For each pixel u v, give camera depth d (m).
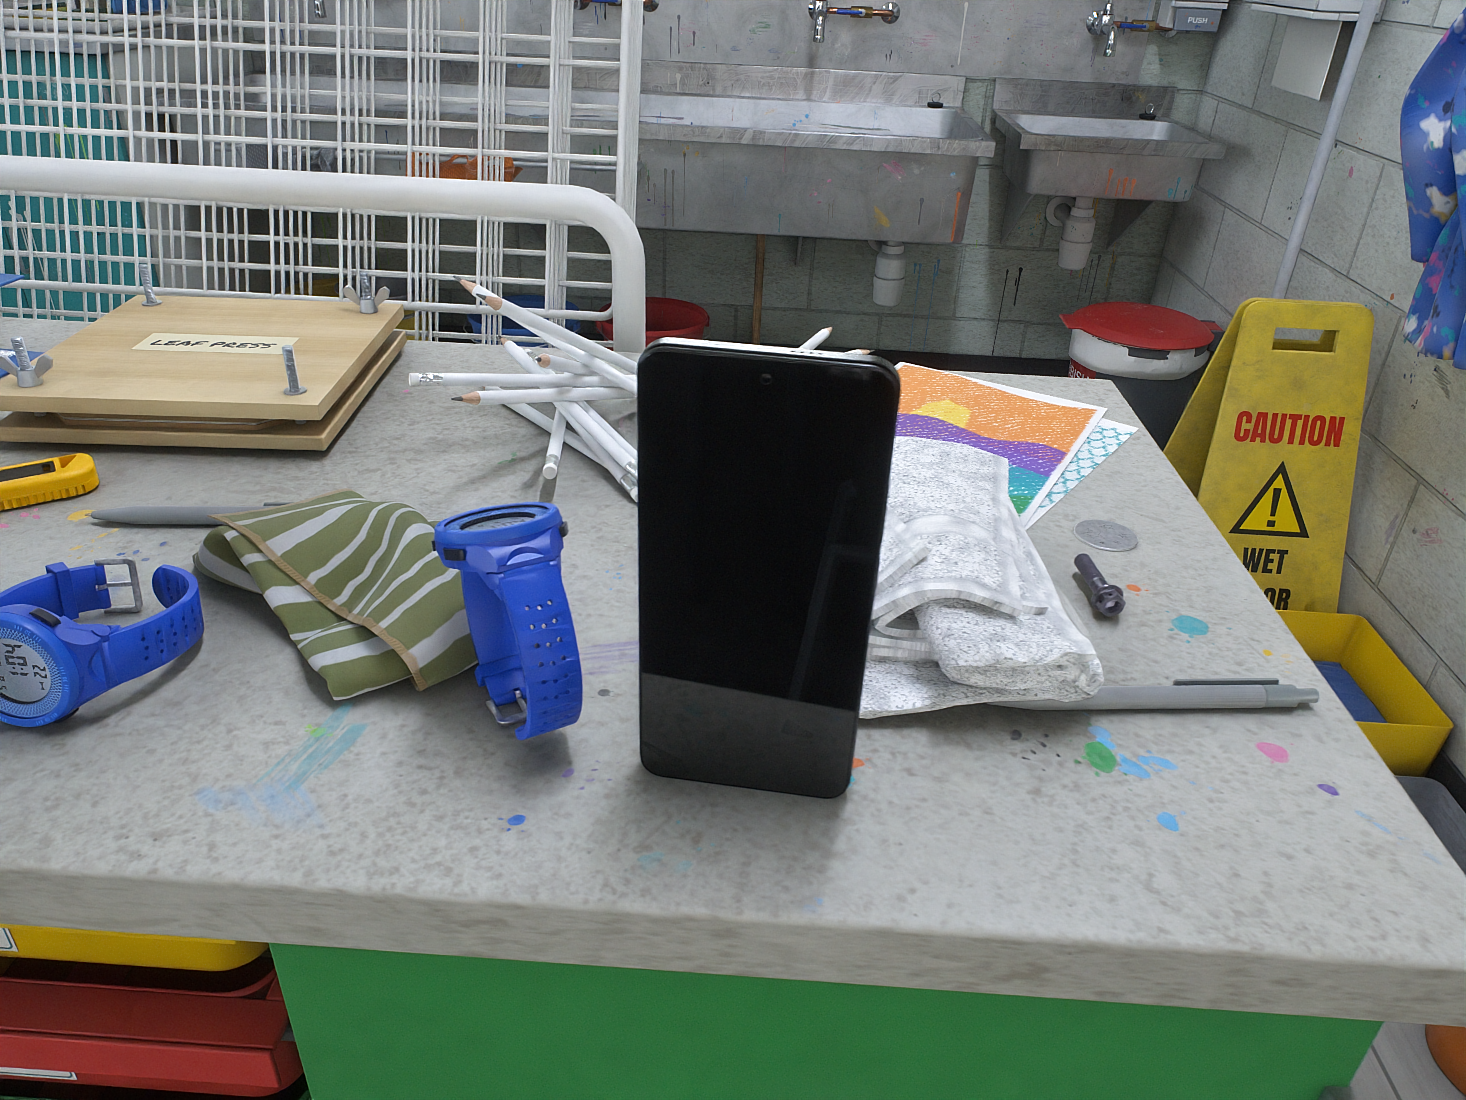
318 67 2.612
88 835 0.339
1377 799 0.379
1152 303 2.798
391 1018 0.390
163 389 0.575
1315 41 1.909
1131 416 0.684
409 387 0.676
